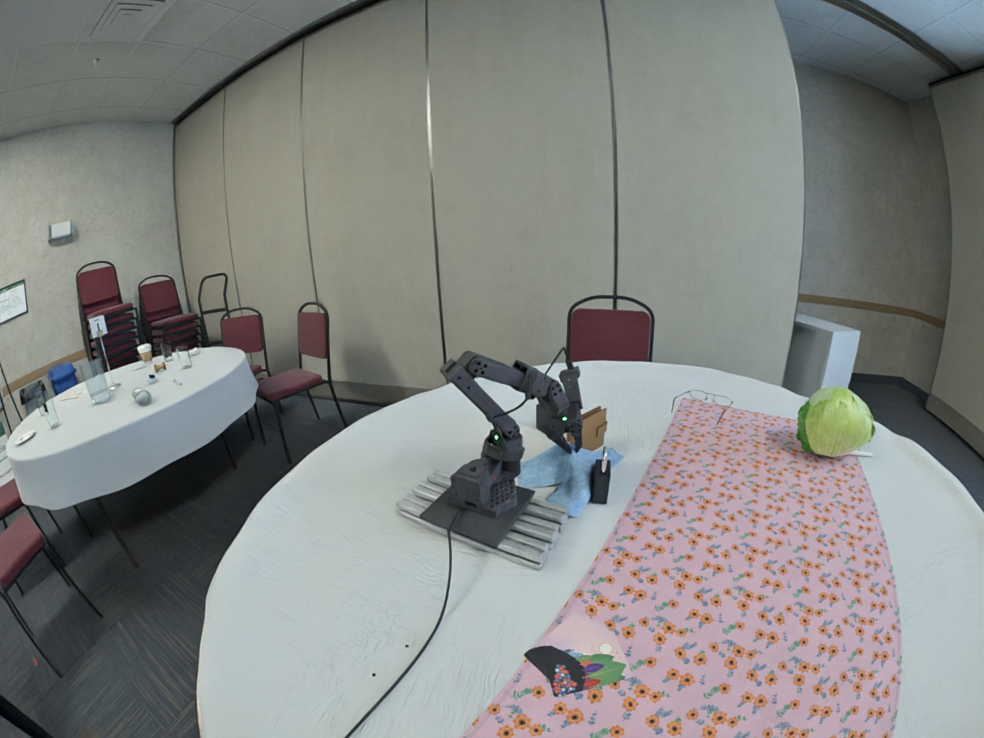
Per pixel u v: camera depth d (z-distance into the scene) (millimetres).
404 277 2309
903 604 229
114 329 1919
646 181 1696
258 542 471
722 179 1564
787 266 1599
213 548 1253
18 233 1024
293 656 303
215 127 2331
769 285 1669
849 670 196
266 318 2841
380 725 242
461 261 2160
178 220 2854
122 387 1254
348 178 2171
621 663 301
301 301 2648
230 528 1395
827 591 314
